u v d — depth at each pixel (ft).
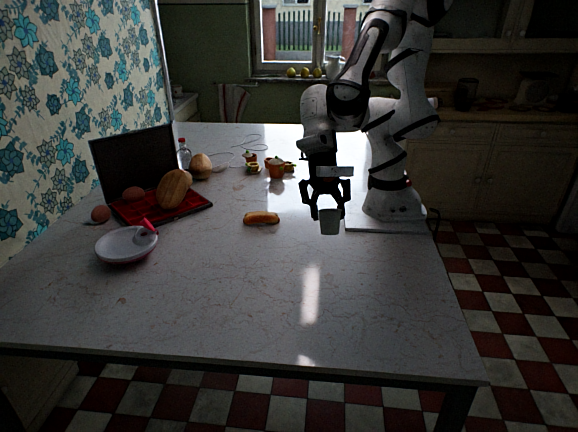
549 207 9.615
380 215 4.342
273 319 3.141
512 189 9.490
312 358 2.809
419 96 3.754
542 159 9.027
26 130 4.010
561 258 8.731
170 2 9.711
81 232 4.294
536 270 8.375
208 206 4.727
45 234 4.267
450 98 9.072
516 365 6.301
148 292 3.436
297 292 3.416
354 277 3.584
